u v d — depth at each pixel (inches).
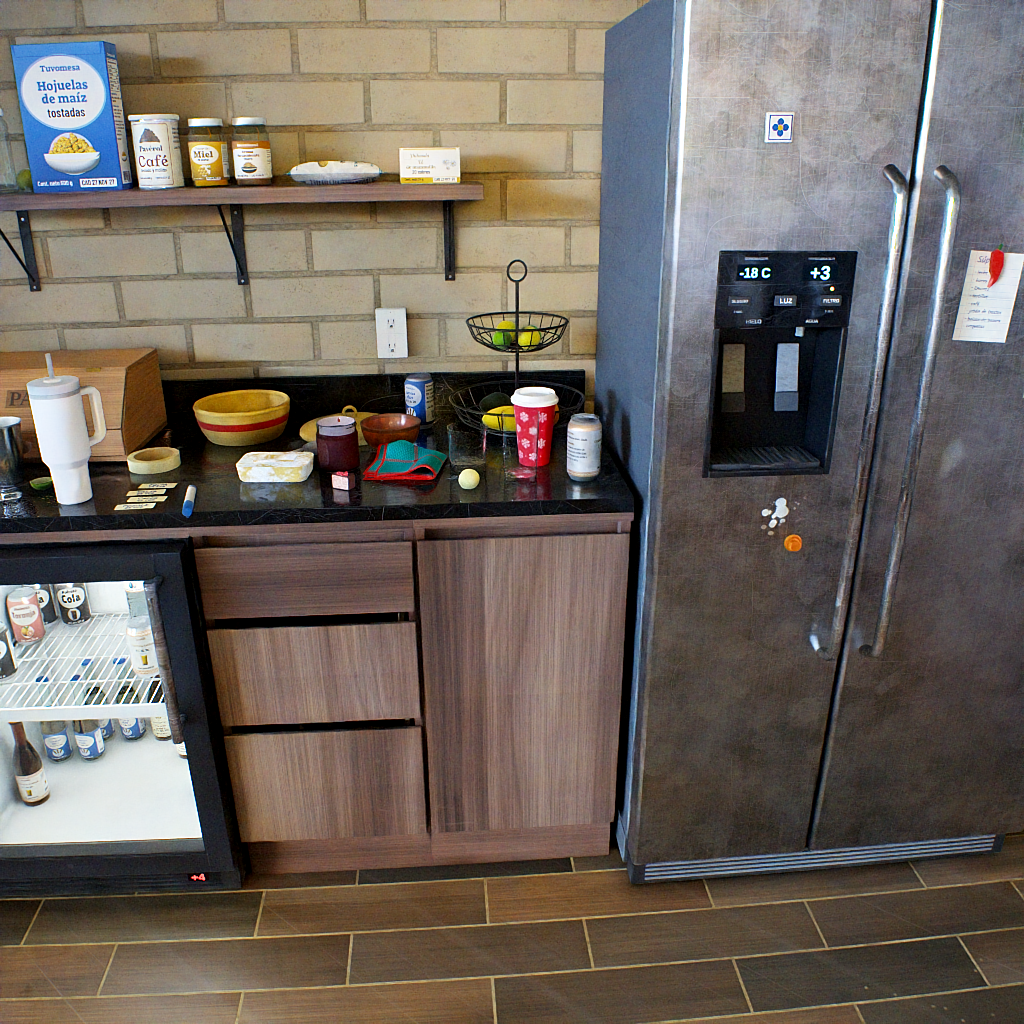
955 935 71.91
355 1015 65.68
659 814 72.41
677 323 57.06
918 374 59.71
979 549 65.38
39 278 78.96
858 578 65.49
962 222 55.99
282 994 67.32
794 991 67.35
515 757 73.33
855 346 58.60
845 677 68.74
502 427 76.59
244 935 72.57
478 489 66.93
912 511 63.67
